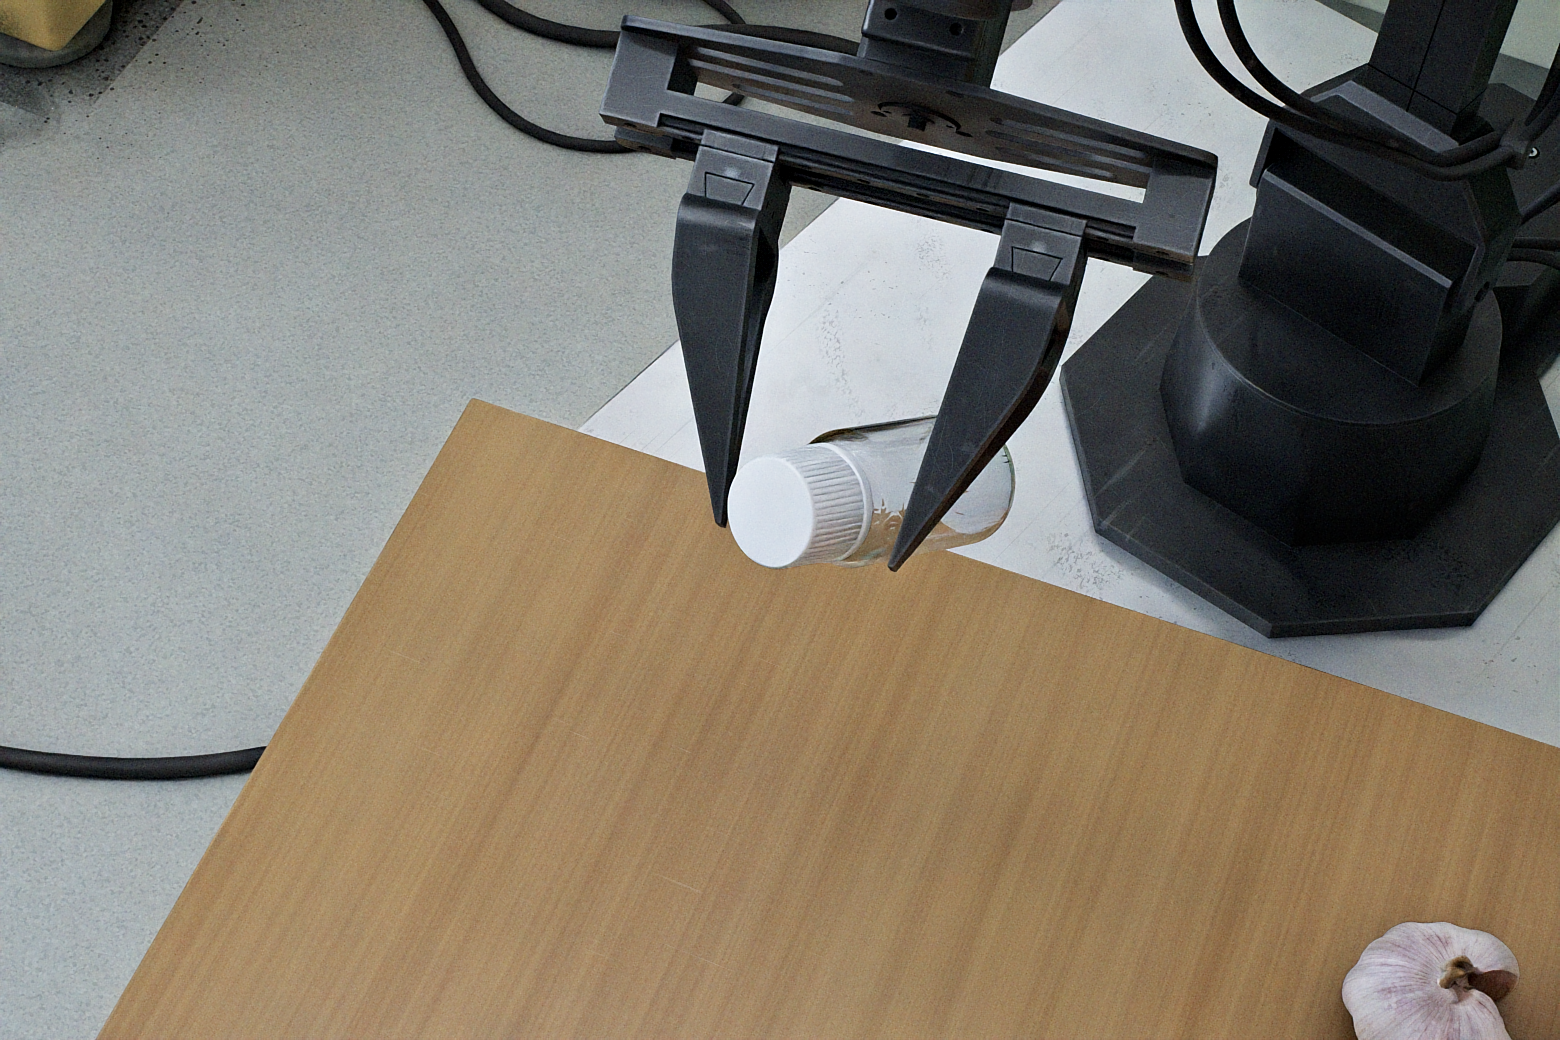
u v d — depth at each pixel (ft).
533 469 3.979
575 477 3.975
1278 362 4.311
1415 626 4.382
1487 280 4.192
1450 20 3.993
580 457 3.995
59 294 7.403
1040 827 3.690
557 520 3.931
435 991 3.512
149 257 7.491
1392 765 3.771
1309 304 4.345
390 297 7.455
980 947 3.585
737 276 2.632
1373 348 4.312
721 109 2.668
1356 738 3.793
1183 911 3.630
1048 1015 3.536
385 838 3.631
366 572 6.952
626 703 3.766
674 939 3.570
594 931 3.570
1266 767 3.760
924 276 4.747
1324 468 4.313
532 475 3.973
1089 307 4.727
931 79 2.592
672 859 3.635
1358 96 4.123
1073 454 4.548
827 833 3.668
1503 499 4.501
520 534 3.914
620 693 3.774
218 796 6.572
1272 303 4.378
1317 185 4.250
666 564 3.898
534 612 3.841
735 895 3.610
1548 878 3.685
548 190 7.698
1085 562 4.428
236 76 7.881
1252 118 4.996
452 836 3.638
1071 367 4.611
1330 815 3.722
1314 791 3.742
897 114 2.710
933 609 3.878
